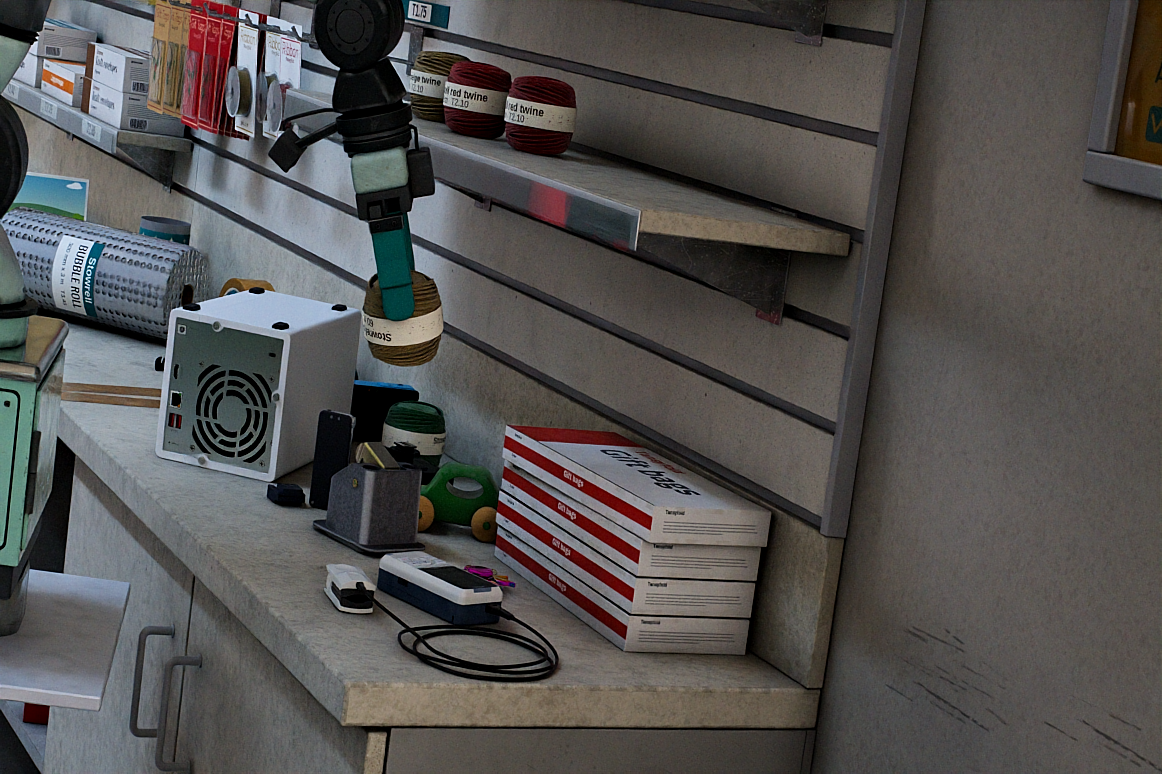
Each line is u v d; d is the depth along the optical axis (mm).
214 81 3364
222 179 3601
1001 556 1850
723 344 2219
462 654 1981
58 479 3154
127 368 2976
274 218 3377
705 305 2253
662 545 2071
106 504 2584
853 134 2059
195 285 3210
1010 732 1828
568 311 2539
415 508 2293
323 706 1895
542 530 2235
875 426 2017
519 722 1930
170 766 2264
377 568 2213
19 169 2028
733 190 2218
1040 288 1825
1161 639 1680
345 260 3115
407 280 2051
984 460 1877
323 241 3193
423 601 2091
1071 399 1784
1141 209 1724
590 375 2461
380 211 2039
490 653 1998
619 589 2091
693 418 2262
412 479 2285
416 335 2079
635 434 2367
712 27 2270
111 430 2604
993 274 1880
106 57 3793
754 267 2129
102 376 2897
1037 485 1815
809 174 2099
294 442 2532
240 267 3501
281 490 2394
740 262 2121
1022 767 1813
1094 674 1743
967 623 1885
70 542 2710
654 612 2080
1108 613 1732
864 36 2051
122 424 2644
